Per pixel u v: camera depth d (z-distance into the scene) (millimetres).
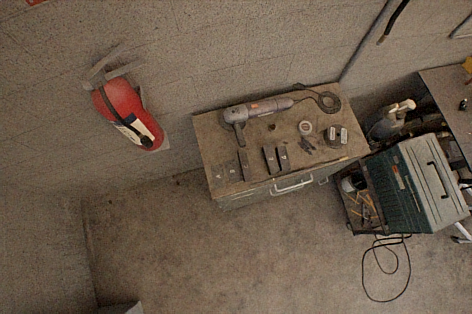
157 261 1705
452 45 991
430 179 963
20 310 975
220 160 958
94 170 1326
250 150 967
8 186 1131
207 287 1648
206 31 620
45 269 1231
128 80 715
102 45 548
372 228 1612
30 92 597
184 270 1685
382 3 642
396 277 1618
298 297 1612
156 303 1615
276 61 843
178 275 1675
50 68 549
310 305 1591
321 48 826
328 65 950
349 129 987
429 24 790
